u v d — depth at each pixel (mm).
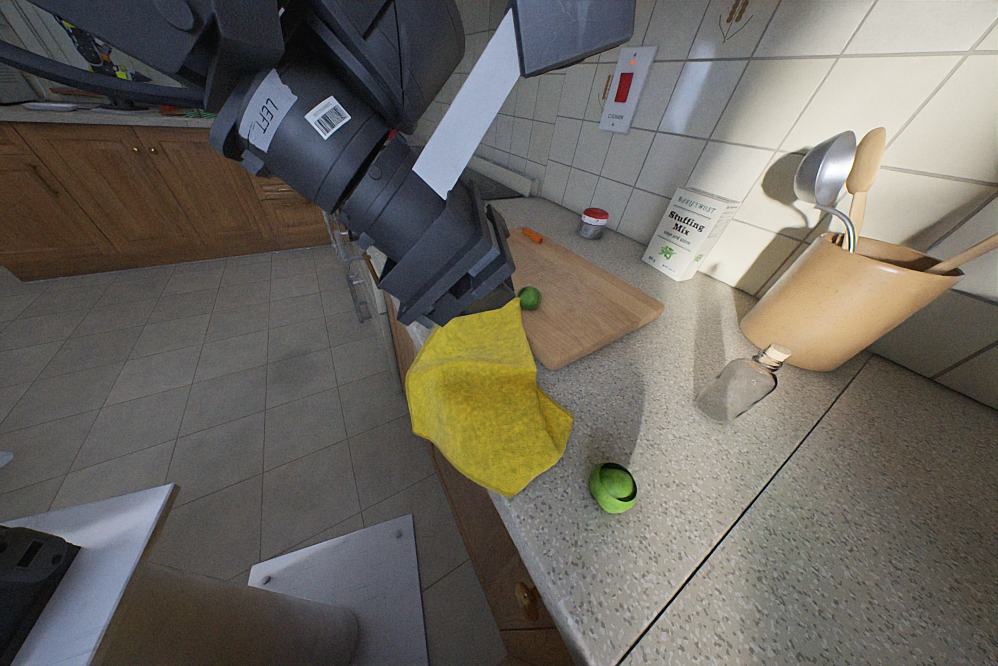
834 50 373
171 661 237
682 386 330
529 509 217
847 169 344
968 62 302
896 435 300
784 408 317
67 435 1049
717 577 194
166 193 1725
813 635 174
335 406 1249
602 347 373
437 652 721
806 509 234
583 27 97
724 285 543
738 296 513
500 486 226
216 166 1765
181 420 1136
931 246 349
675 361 363
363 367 1435
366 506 962
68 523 214
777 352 239
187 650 252
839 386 352
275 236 2149
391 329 951
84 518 217
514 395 285
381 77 116
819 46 383
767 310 386
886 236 375
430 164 135
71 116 1380
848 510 235
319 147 116
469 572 851
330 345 1534
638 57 568
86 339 1411
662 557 200
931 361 369
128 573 196
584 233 671
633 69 582
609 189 712
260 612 363
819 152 318
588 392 312
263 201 1985
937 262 311
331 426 1175
